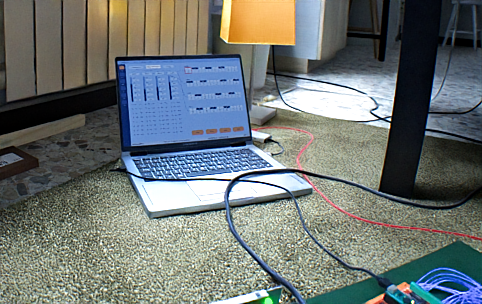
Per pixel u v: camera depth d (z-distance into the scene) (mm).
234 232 514
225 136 821
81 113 1126
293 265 446
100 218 566
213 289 412
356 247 465
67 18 901
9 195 649
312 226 529
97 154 837
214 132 819
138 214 575
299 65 1779
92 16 962
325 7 1693
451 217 505
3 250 480
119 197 628
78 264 458
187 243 499
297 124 997
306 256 461
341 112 1141
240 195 608
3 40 807
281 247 481
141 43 1125
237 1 957
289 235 510
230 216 547
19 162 747
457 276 341
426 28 543
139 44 1118
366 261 435
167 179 663
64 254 476
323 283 404
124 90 804
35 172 742
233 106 843
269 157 758
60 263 458
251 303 335
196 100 830
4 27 776
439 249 411
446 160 712
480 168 651
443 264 380
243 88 860
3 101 934
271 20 948
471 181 607
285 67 1829
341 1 1990
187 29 1311
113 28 1026
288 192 608
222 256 470
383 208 560
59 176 728
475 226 464
